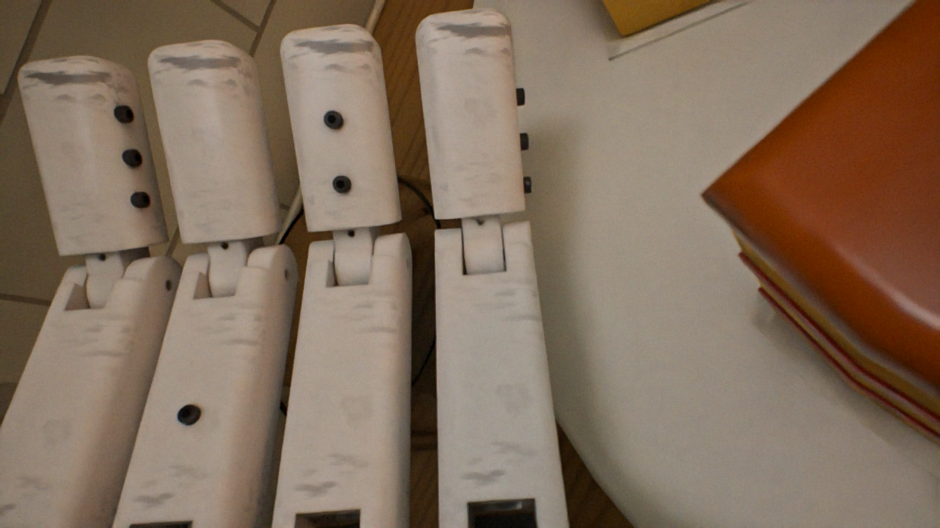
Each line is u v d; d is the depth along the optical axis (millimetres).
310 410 67
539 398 66
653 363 89
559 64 114
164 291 86
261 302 78
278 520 61
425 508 207
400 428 69
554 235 106
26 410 71
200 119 76
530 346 69
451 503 60
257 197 80
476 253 79
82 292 83
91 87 77
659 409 87
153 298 83
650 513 84
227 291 82
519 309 72
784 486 76
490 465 62
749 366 81
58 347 76
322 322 74
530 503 64
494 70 74
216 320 75
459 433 64
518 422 64
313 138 76
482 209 77
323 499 62
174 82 76
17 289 215
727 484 79
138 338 79
